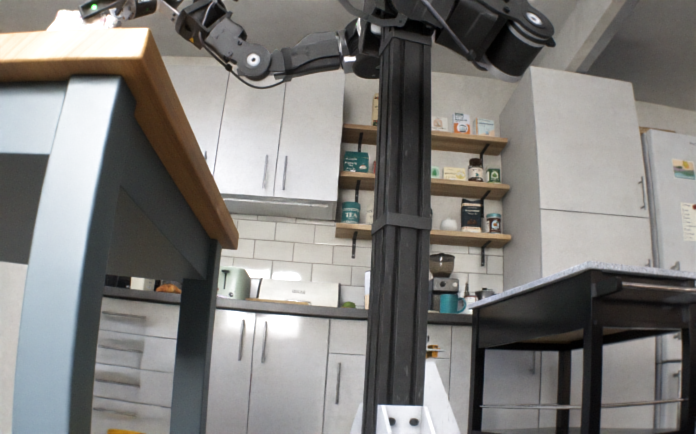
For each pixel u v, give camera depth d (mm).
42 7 2826
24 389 481
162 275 1186
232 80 2978
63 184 542
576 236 2542
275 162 2856
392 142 799
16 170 617
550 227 2548
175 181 899
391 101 816
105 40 558
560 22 2795
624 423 2298
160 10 1008
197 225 1088
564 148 2666
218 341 2343
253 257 3038
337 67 1043
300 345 2356
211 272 1204
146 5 961
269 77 2991
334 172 2854
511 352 2380
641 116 3412
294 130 2909
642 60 3002
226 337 2350
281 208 2971
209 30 995
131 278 2413
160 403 2255
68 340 498
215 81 2973
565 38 2790
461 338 2390
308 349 2352
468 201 3037
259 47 1000
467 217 3009
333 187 2832
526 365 2366
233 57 998
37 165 598
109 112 566
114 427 2211
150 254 998
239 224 3084
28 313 503
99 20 892
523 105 2884
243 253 3040
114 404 2240
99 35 559
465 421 2290
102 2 893
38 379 485
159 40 3202
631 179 2640
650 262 2477
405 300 743
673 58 2922
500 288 3045
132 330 2336
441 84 3388
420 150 818
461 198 3188
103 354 2298
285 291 2712
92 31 561
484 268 3072
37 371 488
